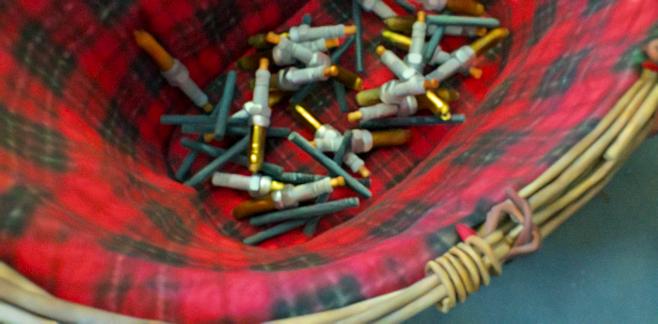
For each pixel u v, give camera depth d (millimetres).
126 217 265
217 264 252
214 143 397
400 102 376
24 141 255
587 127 234
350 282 208
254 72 419
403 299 189
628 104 236
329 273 210
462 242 213
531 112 297
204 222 341
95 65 326
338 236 289
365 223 289
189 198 341
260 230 373
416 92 356
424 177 303
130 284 208
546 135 260
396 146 396
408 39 416
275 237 372
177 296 206
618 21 284
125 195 279
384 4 424
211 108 404
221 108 382
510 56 403
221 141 398
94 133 314
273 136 400
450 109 368
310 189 357
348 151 383
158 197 311
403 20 414
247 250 332
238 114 393
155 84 373
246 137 381
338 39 430
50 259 211
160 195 314
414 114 404
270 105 397
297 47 383
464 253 195
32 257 212
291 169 390
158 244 260
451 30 420
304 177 381
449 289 189
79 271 210
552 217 225
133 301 206
